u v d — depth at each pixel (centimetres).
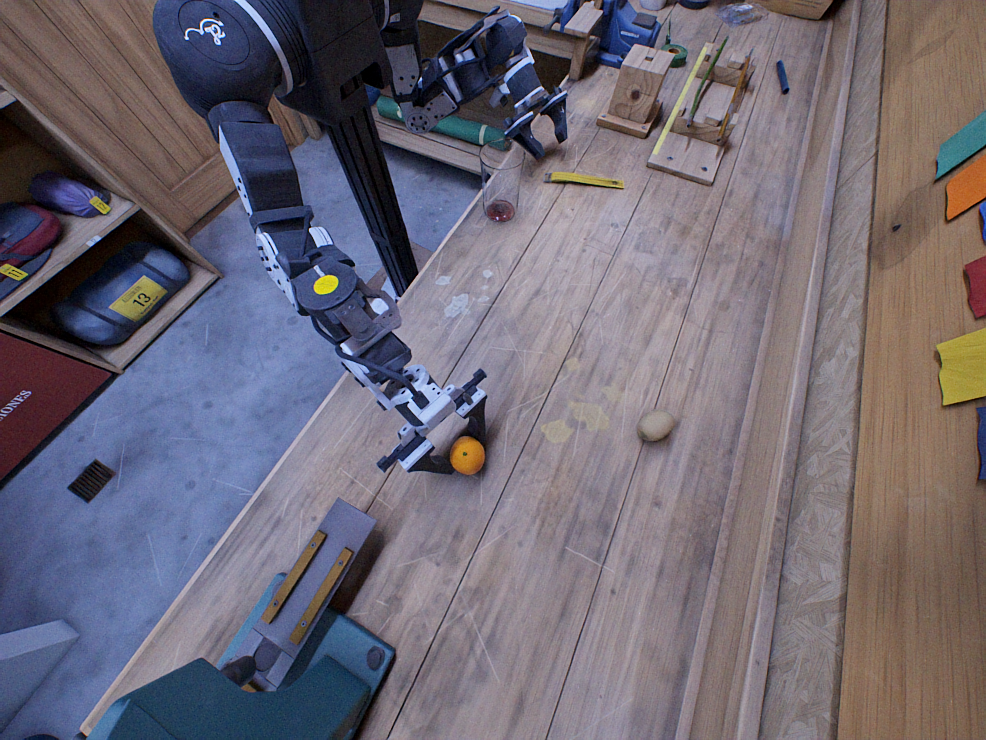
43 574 119.7
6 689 98.6
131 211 130.4
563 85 85.7
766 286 60.3
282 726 26.5
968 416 25.5
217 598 41.4
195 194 181.5
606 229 65.9
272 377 150.2
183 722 22.9
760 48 92.7
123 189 125.4
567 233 65.5
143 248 150.6
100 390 147.9
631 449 48.6
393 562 42.9
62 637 108.6
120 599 116.6
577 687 37.9
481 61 62.9
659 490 46.4
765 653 33.5
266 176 40.4
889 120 51.4
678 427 49.9
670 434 49.5
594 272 61.6
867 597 26.4
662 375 53.3
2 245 112.1
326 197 196.1
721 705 34.1
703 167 70.9
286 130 208.0
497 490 46.4
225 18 35.8
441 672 38.5
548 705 37.3
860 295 43.9
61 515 127.5
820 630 30.5
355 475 47.2
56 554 122.2
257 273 173.7
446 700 37.5
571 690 37.8
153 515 127.4
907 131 46.4
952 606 21.8
